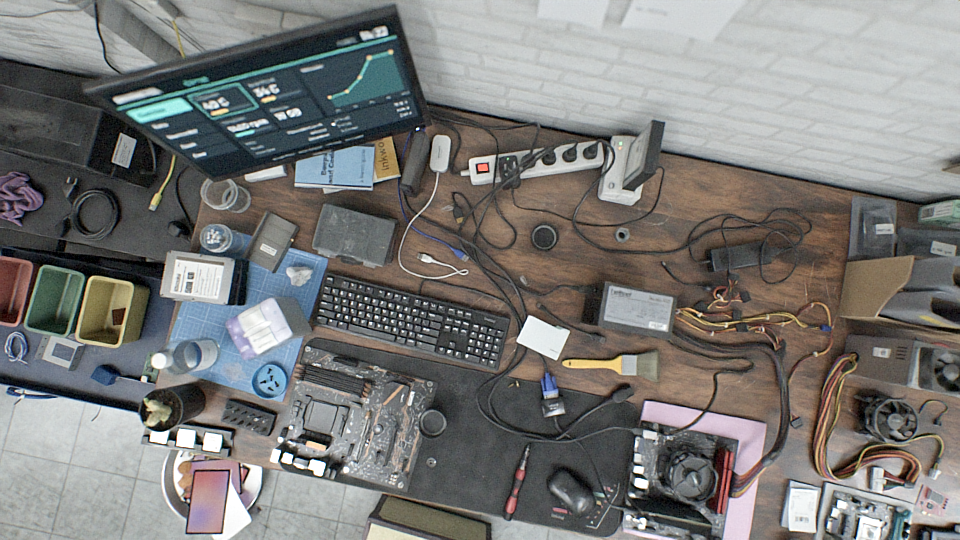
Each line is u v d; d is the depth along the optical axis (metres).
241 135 0.759
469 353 0.938
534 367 0.947
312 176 0.945
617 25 0.618
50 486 1.843
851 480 0.934
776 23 0.554
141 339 1.210
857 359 0.910
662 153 0.977
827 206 0.970
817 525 0.923
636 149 0.858
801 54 0.600
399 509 1.744
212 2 0.775
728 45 0.612
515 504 0.912
